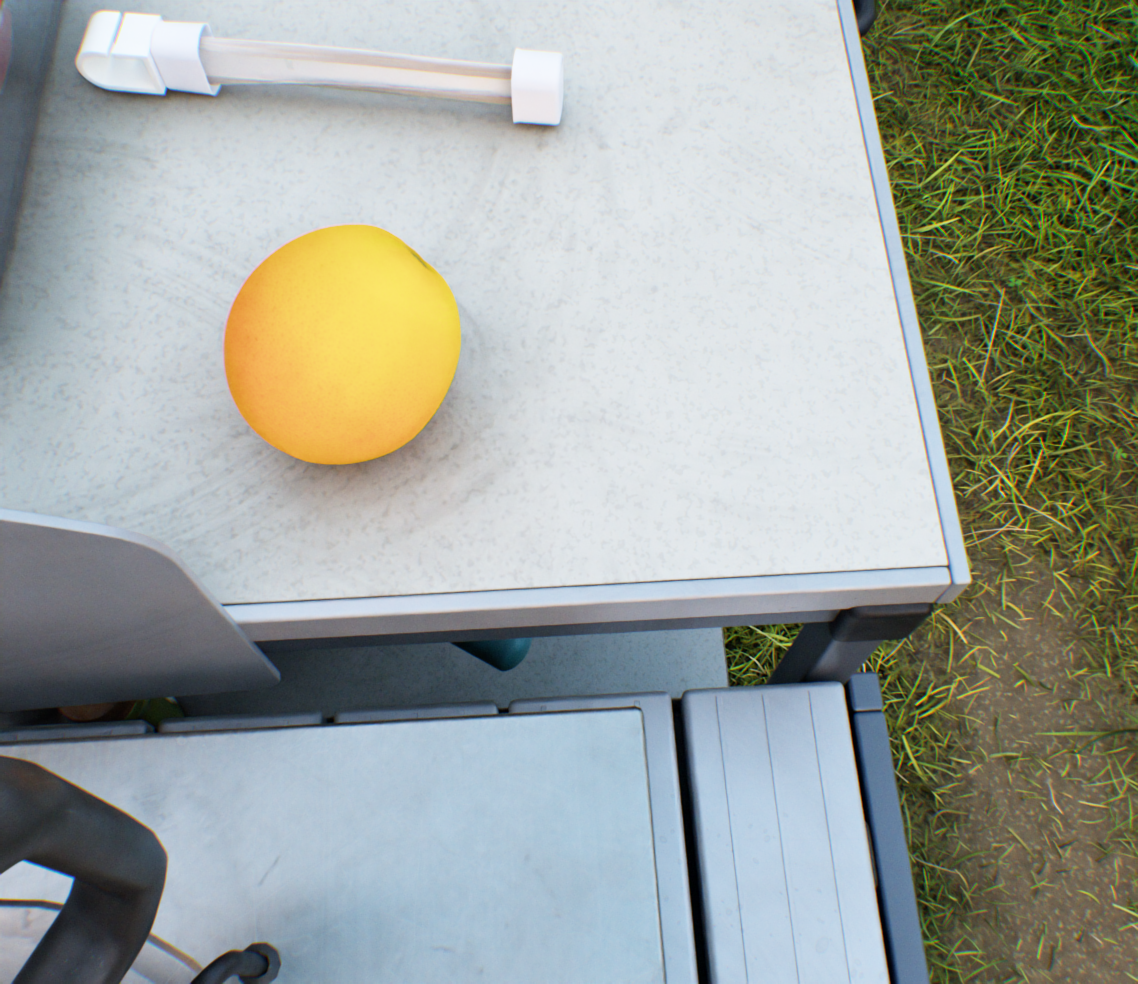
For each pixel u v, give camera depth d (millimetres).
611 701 432
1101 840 1085
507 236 393
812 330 378
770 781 420
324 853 336
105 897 247
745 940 399
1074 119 1382
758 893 405
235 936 327
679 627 376
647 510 353
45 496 356
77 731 428
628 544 349
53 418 367
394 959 325
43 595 299
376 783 344
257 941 327
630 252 390
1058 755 1116
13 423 366
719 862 409
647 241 392
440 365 325
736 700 432
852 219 395
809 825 414
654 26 429
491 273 387
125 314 381
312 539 350
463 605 341
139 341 377
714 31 428
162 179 403
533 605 342
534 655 730
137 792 343
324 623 345
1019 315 1296
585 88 418
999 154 1397
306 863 335
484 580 345
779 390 369
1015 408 1253
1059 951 1047
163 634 337
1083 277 1328
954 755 1116
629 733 349
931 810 1097
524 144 408
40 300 384
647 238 392
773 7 432
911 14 1484
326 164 405
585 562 347
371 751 347
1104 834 1087
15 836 185
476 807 341
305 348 305
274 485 357
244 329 314
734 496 355
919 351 374
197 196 400
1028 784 1105
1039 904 1063
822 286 384
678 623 372
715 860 409
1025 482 1228
